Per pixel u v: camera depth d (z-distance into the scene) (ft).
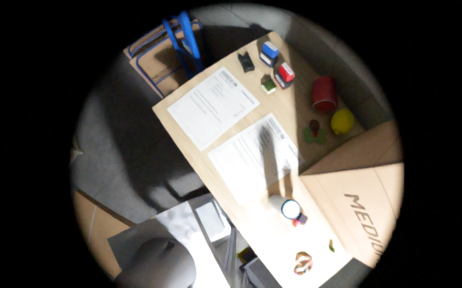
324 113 1.713
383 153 0.668
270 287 3.699
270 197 1.598
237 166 1.671
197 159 1.690
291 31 1.646
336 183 1.038
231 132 1.711
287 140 1.686
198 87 1.761
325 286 4.032
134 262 1.217
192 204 1.817
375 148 0.806
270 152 1.678
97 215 4.247
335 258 1.565
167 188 4.624
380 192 0.679
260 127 1.705
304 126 1.703
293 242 1.593
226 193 1.652
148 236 1.624
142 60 3.131
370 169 0.677
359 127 1.692
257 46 1.808
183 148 1.704
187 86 1.772
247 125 1.714
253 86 1.756
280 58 1.787
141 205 4.591
